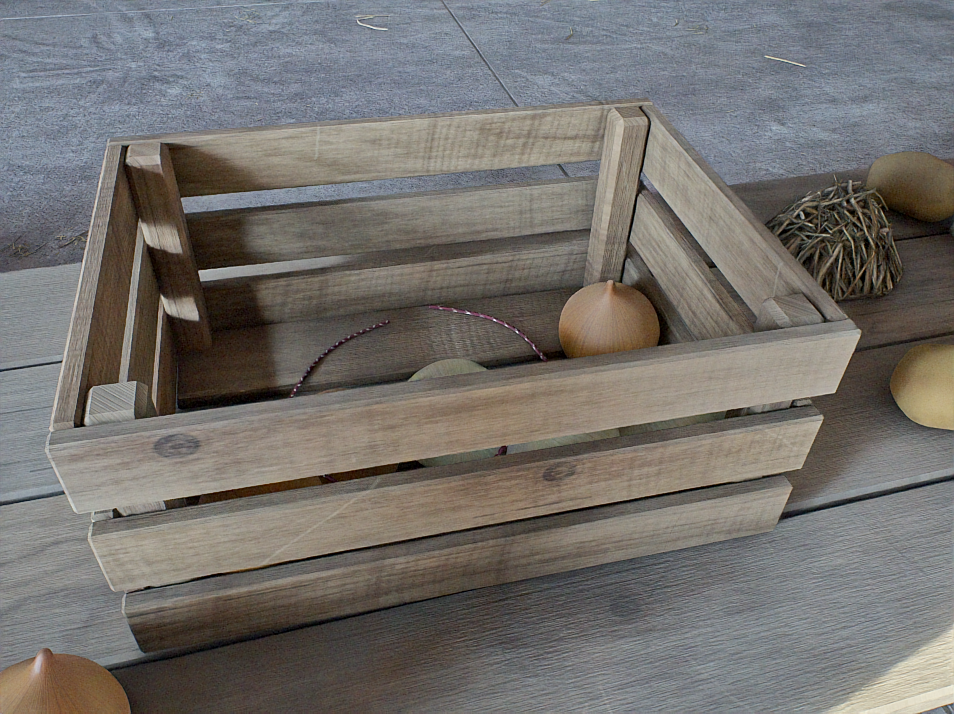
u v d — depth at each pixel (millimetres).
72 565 483
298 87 1522
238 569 410
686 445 433
